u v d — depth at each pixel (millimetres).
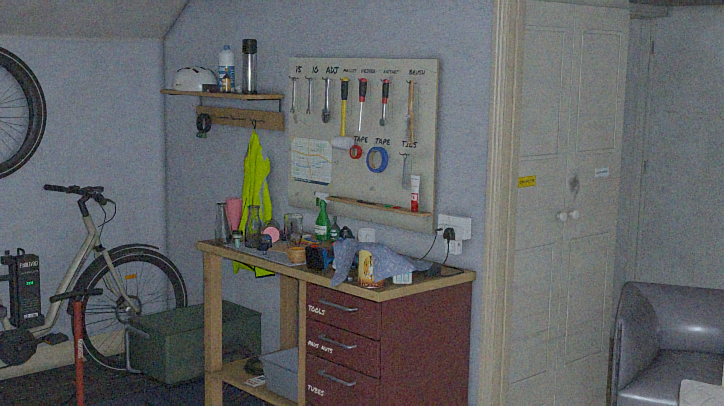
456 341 3629
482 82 3533
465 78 3595
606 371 4428
